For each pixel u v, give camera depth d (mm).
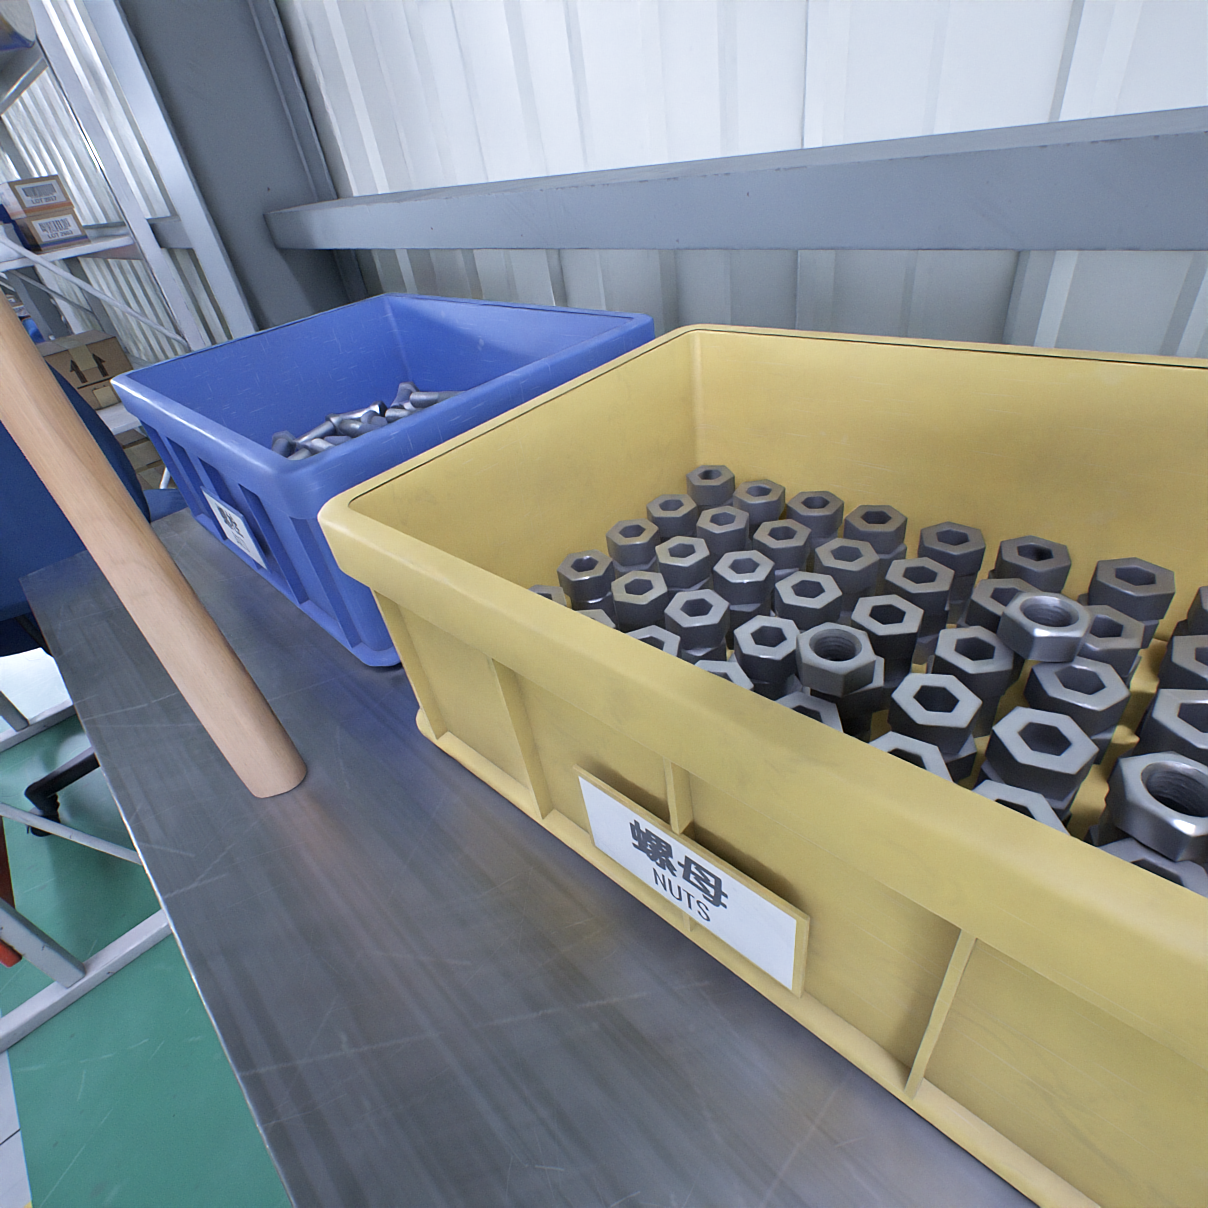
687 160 774
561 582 401
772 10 635
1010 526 373
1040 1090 172
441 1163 223
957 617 379
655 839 231
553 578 423
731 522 425
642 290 917
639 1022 249
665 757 193
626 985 260
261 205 1258
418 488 328
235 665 324
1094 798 284
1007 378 336
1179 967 111
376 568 275
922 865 141
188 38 1107
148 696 456
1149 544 332
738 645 324
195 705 323
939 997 168
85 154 2446
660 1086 232
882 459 404
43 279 3182
